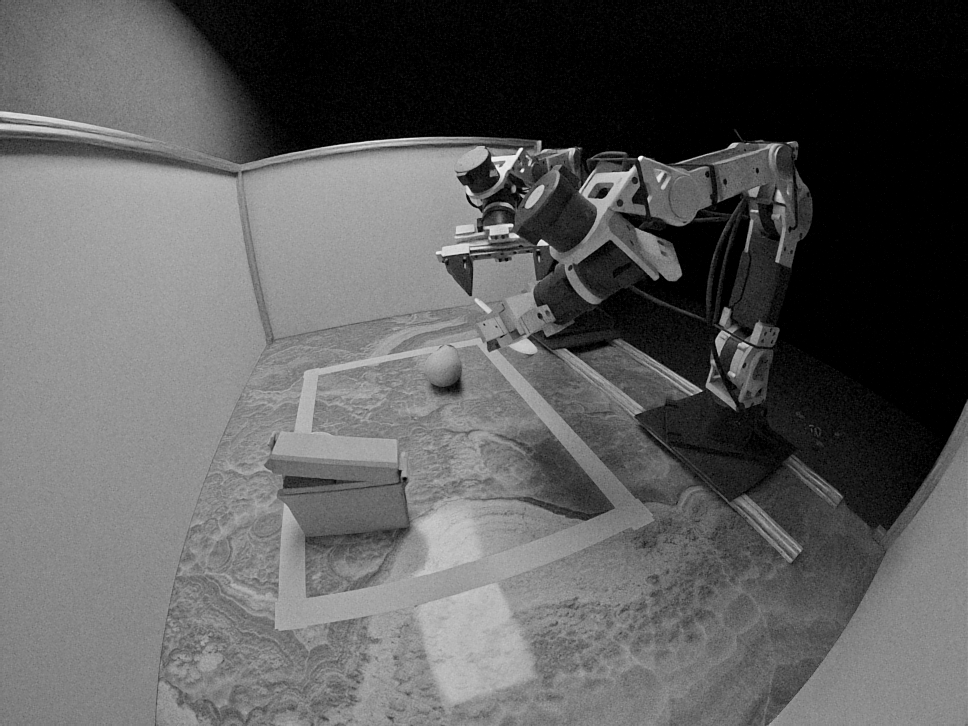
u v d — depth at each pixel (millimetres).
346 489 372
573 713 213
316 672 244
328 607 313
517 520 427
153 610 233
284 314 1009
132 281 327
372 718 210
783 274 336
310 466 346
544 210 262
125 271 309
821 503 362
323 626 292
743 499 389
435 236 1067
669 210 270
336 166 862
